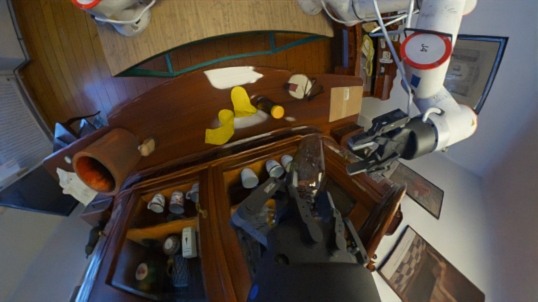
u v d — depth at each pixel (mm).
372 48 905
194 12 273
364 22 742
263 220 76
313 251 61
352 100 729
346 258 62
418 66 91
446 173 500
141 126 327
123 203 255
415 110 922
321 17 454
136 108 292
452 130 84
